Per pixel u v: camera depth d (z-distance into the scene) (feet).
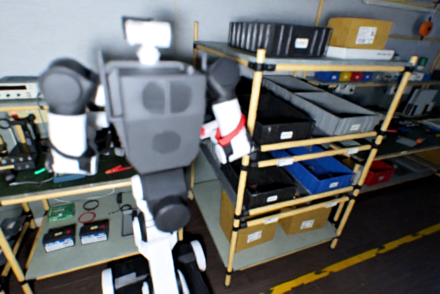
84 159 2.242
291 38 3.031
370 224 6.693
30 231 5.695
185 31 5.055
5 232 4.760
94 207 5.628
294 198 4.376
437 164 9.048
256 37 3.266
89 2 4.253
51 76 1.693
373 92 8.135
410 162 9.046
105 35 4.566
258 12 5.438
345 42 3.610
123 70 1.801
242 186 3.579
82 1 4.211
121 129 2.133
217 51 3.884
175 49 5.110
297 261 5.446
